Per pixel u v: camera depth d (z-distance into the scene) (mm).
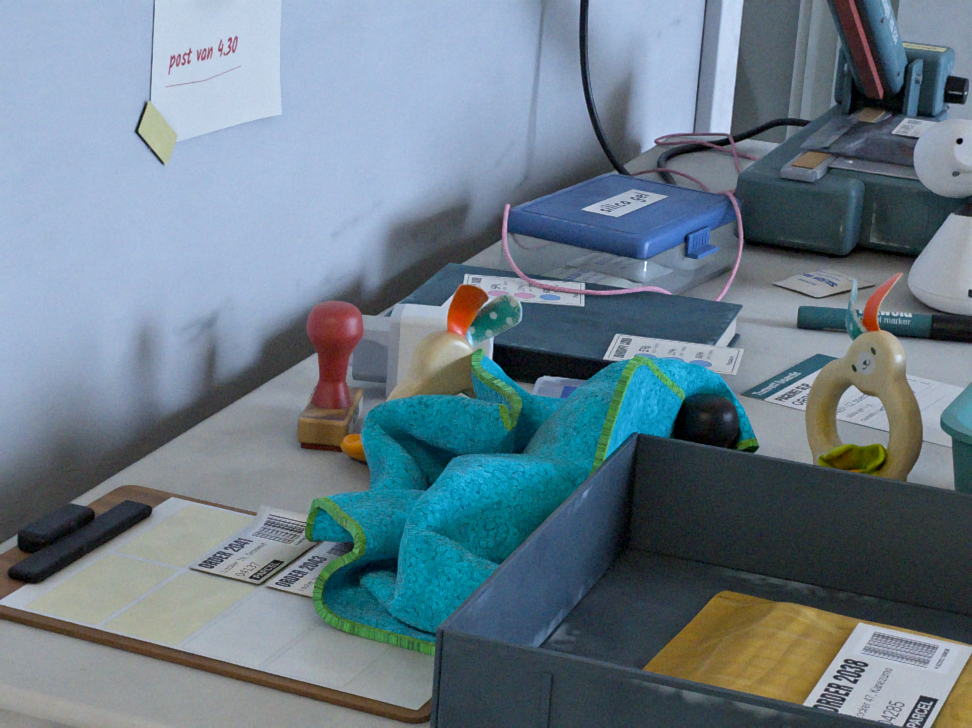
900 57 1845
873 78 1834
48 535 1093
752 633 1016
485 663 896
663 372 1125
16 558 1091
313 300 1485
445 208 1669
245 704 974
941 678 980
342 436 1254
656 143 2003
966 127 1538
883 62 1820
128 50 1216
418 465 1170
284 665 1003
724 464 1109
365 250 1549
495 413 1118
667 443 1116
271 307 1429
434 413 1131
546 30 1801
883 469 1226
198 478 1209
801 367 1447
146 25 1229
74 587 1064
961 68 2976
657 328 1433
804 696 961
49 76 1150
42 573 1066
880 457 1218
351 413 1268
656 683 874
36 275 1170
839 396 1254
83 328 1222
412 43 1562
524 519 1068
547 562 1015
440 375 1175
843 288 1611
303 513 1174
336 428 1253
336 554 1115
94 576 1077
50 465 1215
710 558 1125
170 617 1041
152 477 1206
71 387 1221
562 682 887
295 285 1456
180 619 1039
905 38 2991
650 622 1058
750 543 1116
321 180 1465
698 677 979
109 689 979
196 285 1332
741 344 1485
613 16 1947
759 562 1117
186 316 1328
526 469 1077
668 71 2120
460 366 1179
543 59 1806
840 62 1921
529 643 1010
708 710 869
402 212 1596
